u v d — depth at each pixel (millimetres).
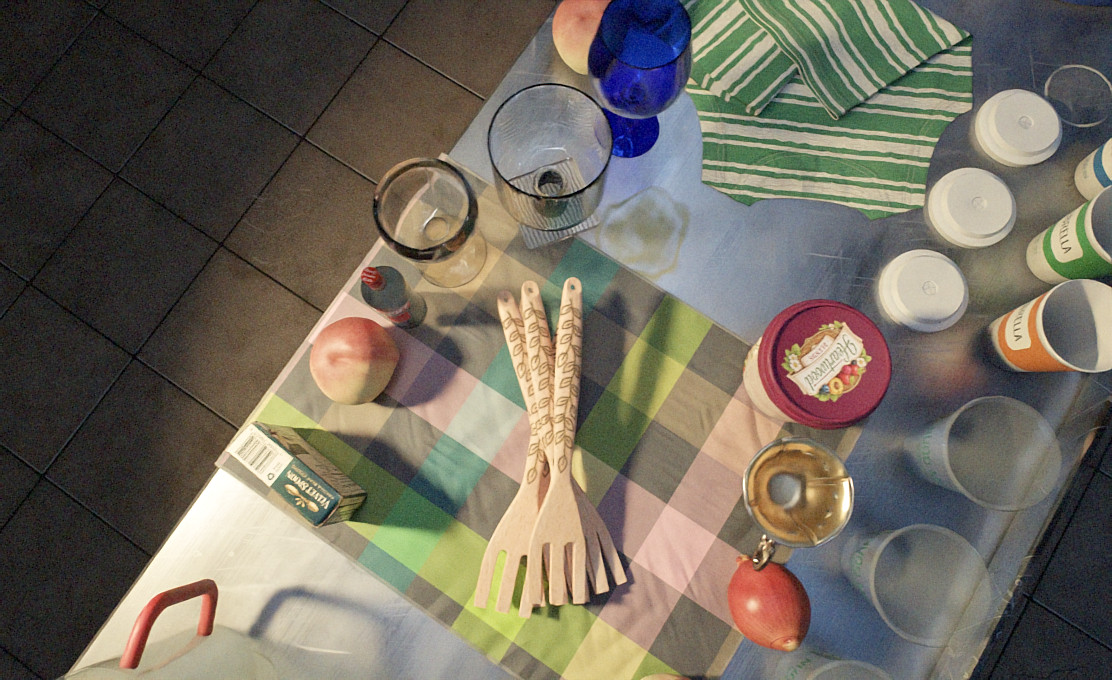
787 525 656
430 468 726
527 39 1695
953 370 736
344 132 1659
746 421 728
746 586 645
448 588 704
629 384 738
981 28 806
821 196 772
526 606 679
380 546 713
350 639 699
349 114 1668
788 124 787
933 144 779
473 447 729
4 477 1527
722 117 790
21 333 1586
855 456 722
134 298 1595
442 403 738
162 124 1672
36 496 1519
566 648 692
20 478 1526
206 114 1675
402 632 699
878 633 690
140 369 1565
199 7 1727
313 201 1630
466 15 1709
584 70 770
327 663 695
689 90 797
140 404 1551
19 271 1612
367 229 1615
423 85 1678
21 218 1636
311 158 1650
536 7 1710
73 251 1618
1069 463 677
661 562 705
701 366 740
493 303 756
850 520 710
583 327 750
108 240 1622
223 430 1537
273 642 699
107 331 1582
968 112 788
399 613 702
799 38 794
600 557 690
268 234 1617
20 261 1617
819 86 792
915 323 734
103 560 1492
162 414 1546
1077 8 809
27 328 1587
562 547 675
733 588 656
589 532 691
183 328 1580
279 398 742
